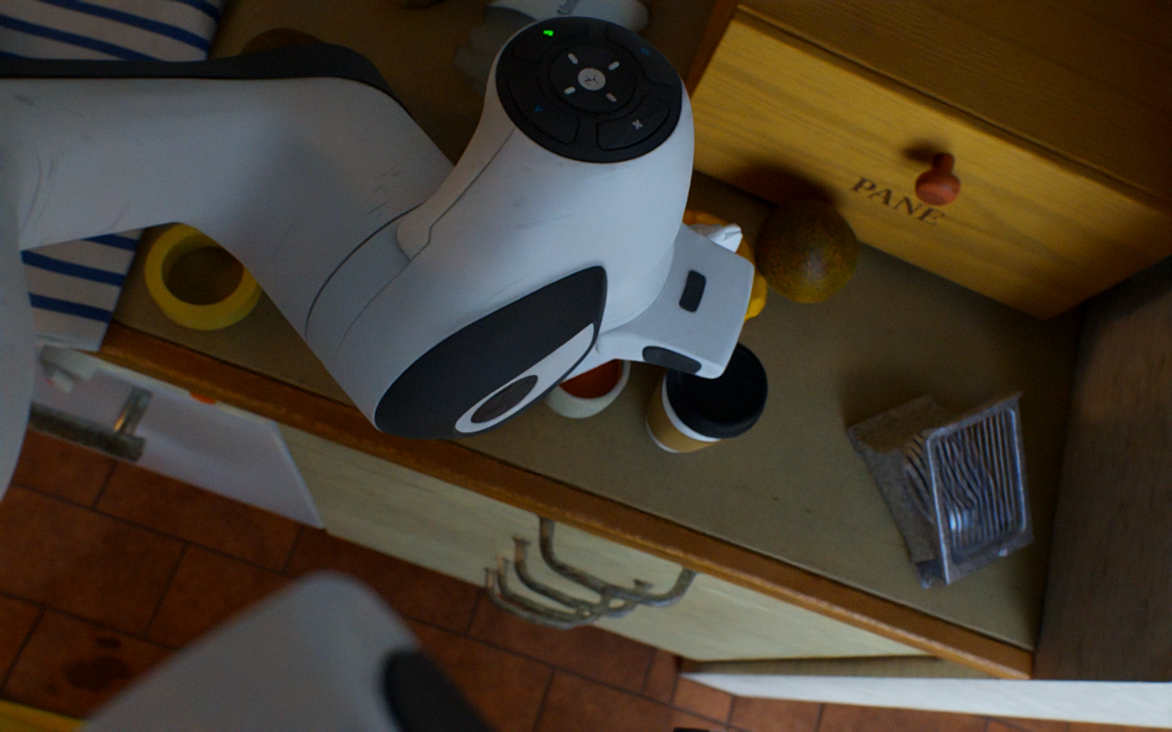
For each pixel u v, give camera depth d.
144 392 0.799
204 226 0.377
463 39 0.735
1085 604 0.654
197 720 0.083
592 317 0.370
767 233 0.665
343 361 0.356
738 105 0.638
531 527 0.835
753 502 0.671
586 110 0.328
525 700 1.458
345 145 0.359
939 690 0.850
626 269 0.391
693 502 0.662
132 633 1.376
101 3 0.675
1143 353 0.689
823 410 0.704
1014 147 0.588
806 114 0.623
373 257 0.344
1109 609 0.629
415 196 0.355
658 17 0.779
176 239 0.621
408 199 0.354
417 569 1.483
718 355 0.466
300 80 0.368
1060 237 0.649
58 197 0.296
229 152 0.353
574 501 0.645
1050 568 0.704
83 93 0.291
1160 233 0.612
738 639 1.081
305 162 0.355
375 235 0.346
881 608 0.667
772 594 0.673
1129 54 0.631
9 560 1.370
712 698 1.518
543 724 1.453
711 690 1.521
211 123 0.337
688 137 0.351
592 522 0.644
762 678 1.201
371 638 0.093
